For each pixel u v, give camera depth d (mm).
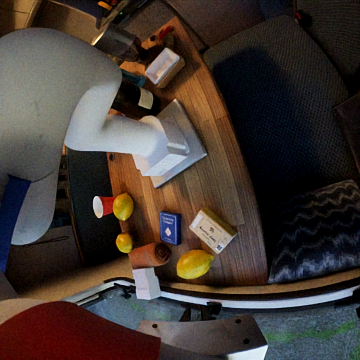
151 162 381
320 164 437
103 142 270
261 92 534
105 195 1014
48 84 50
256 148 573
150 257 433
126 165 584
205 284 414
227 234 336
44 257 660
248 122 580
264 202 570
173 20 423
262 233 327
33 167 68
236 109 603
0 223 55
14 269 480
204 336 111
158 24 832
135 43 421
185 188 436
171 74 416
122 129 290
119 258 941
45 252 676
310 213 337
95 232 890
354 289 151
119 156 610
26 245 592
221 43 599
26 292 401
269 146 542
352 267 198
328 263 218
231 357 83
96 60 84
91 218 897
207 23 858
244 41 533
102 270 729
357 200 262
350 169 362
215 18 802
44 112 57
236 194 357
